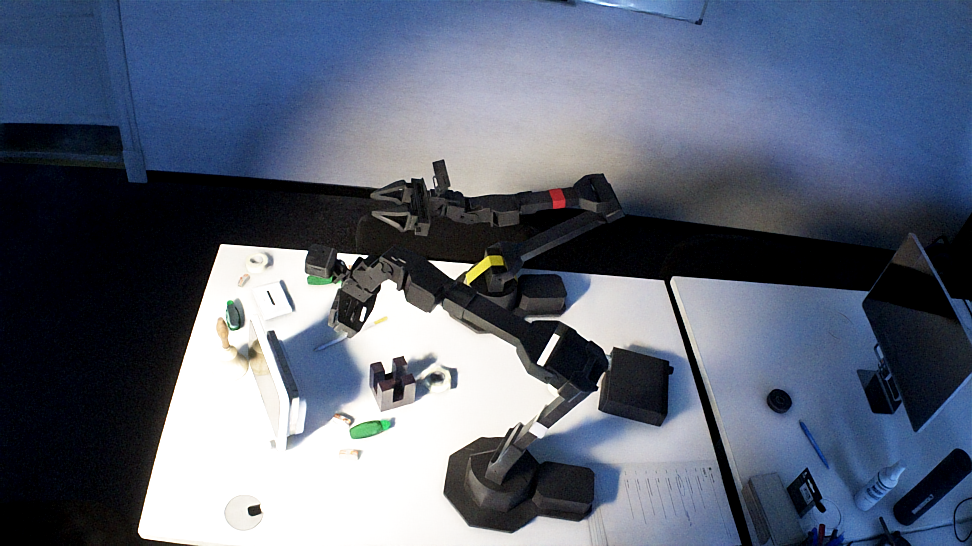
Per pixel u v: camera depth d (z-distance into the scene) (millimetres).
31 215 2625
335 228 2865
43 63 2584
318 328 1543
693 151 2912
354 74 2600
